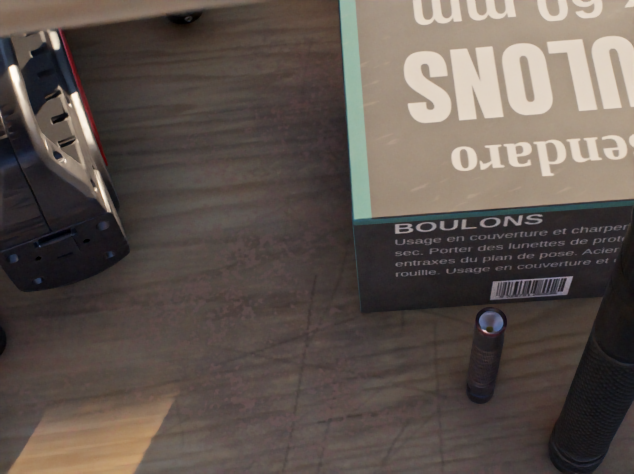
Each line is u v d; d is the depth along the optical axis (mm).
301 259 571
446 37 513
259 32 655
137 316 562
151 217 593
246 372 540
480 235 481
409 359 537
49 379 548
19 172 492
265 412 529
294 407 529
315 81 632
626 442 506
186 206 594
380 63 508
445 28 515
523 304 547
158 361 548
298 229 581
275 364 541
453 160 476
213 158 610
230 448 521
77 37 665
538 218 469
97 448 527
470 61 504
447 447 512
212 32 658
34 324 565
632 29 506
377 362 537
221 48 651
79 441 529
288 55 643
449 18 518
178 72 644
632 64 495
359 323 549
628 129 477
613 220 474
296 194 592
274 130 616
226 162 607
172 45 655
